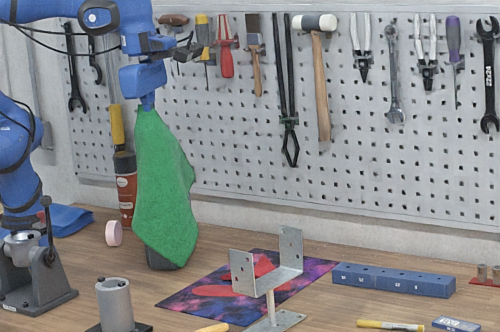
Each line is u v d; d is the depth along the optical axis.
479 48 2.131
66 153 3.036
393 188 2.360
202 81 2.616
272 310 2.047
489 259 2.277
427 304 2.102
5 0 2.320
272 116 2.512
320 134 2.393
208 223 2.765
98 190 2.995
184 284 2.336
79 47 2.852
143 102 2.350
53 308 2.254
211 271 2.404
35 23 2.963
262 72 2.493
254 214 2.659
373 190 2.395
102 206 3.004
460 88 2.205
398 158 2.329
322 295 2.203
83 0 2.414
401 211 2.364
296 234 2.062
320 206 2.501
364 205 2.422
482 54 2.131
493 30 2.083
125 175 2.722
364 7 2.272
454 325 1.973
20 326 2.166
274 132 2.522
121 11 2.281
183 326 2.105
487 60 2.111
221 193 2.683
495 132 2.163
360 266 2.256
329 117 2.412
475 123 2.187
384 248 2.443
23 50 3.028
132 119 2.804
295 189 2.533
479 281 2.174
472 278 2.201
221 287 2.285
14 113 2.496
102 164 2.927
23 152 2.428
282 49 2.439
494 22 2.077
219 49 2.553
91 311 2.221
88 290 2.346
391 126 2.317
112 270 2.464
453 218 2.285
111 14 2.274
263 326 2.060
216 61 2.593
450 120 2.222
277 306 2.167
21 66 3.053
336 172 2.444
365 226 2.459
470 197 2.244
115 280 2.088
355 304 2.139
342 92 2.371
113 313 2.045
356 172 2.410
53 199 3.132
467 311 2.046
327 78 2.385
